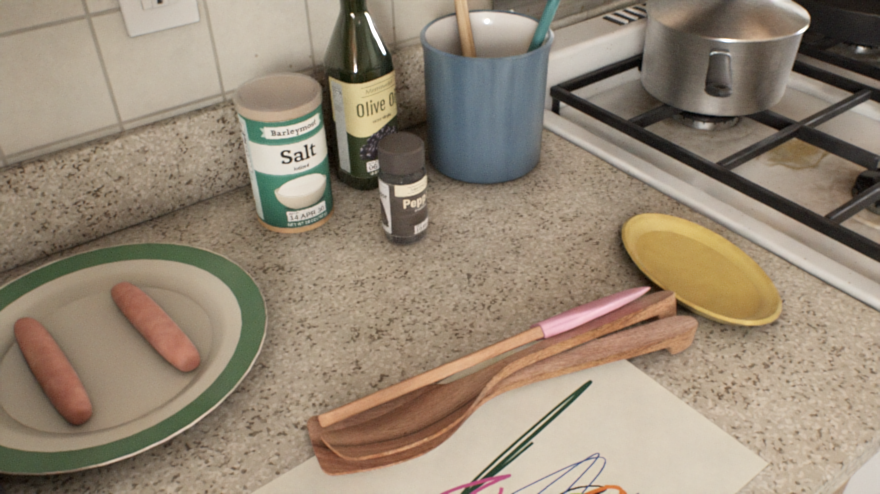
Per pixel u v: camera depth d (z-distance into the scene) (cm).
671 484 54.0
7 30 65.6
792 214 76.2
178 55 75.6
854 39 106.9
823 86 103.5
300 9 81.1
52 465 53.6
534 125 83.4
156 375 62.5
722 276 71.3
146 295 67.6
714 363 63.3
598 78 101.9
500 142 82.0
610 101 104.1
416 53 91.5
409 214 74.5
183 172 80.6
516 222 79.8
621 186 85.0
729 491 53.5
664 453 56.1
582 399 60.4
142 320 64.7
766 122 92.5
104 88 72.8
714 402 60.0
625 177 86.5
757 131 96.8
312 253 76.1
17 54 66.9
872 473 76.0
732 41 84.6
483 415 59.2
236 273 70.5
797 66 103.1
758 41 84.4
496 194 84.1
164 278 71.4
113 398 60.6
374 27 76.7
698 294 69.3
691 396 60.5
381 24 88.1
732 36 84.8
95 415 59.2
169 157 78.9
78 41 69.4
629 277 72.4
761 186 78.9
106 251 73.4
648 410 59.4
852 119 98.9
